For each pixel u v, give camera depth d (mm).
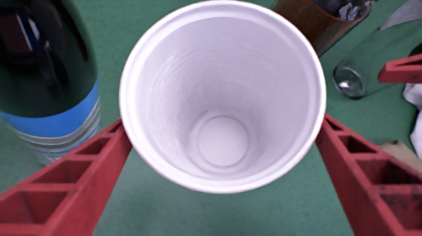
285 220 353
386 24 369
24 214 77
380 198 64
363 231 68
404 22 339
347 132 93
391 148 420
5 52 123
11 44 121
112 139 96
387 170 80
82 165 87
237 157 189
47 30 126
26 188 74
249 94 166
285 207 360
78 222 71
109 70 358
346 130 94
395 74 119
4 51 123
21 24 117
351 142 92
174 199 324
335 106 447
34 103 153
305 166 390
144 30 395
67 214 66
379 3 588
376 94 485
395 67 117
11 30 117
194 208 326
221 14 113
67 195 71
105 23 381
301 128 102
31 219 79
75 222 70
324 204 377
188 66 139
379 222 61
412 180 72
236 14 112
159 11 415
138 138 100
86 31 157
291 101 122
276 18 106
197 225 320
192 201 329
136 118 104
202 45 129
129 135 97
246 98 173
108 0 396
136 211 307
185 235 313
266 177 91
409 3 348
